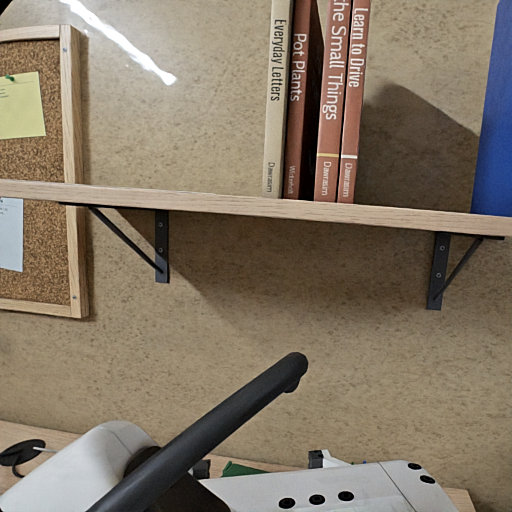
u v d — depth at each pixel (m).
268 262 0.487
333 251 0.475
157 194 0.272
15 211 0.500
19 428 0.542
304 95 0.274
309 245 0.477
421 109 0.434
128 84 0.466
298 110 0.276
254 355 0.512
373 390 0.502
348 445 0.521
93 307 0.527
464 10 0.410
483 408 0.490
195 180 0.478
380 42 0.426
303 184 0.310
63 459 0.056
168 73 0.458
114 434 0.065
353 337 0.492
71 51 0.450
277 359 0.509
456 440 0.502
